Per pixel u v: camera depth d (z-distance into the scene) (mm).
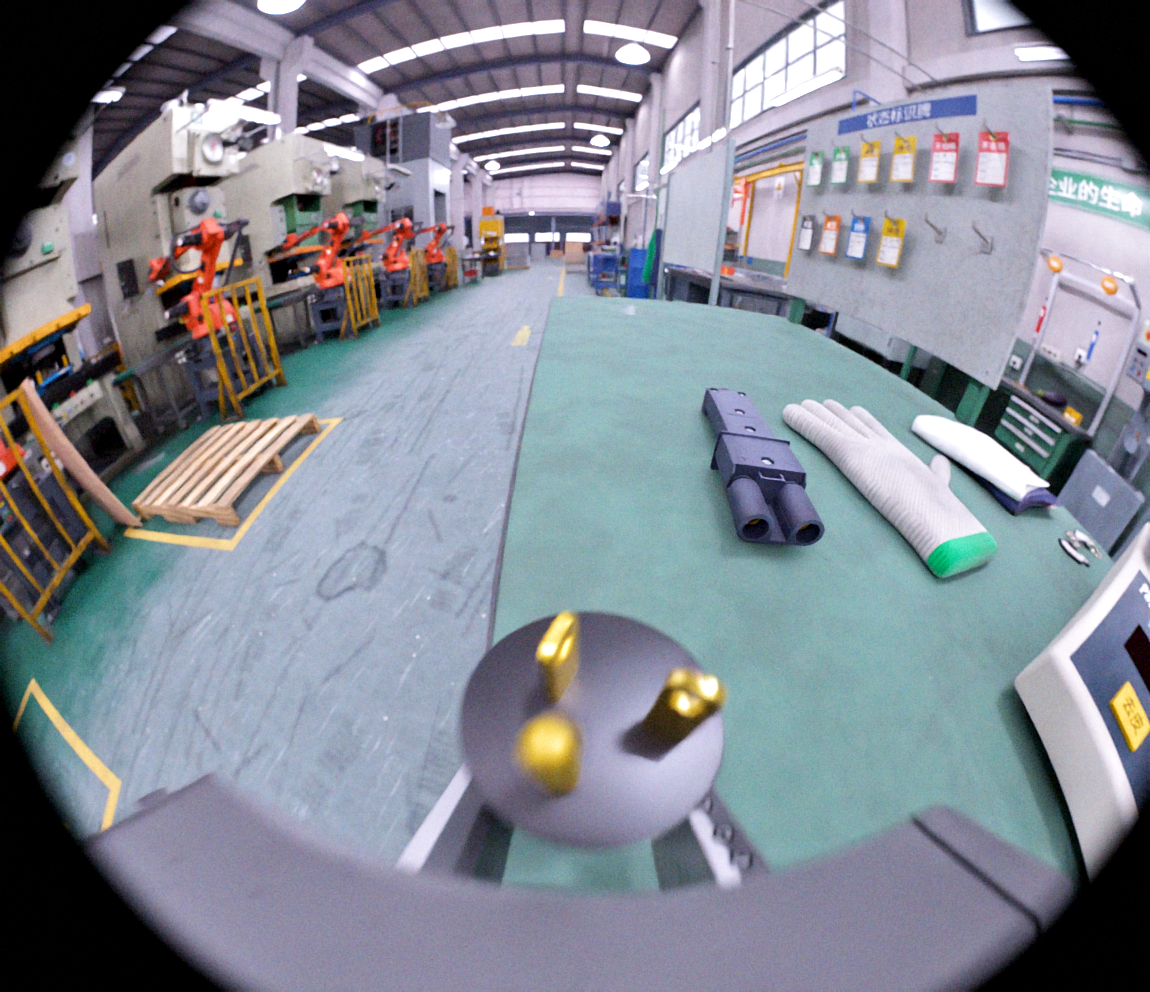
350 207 5165
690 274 2634
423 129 6383
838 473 243
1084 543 164
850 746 92
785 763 92
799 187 3706
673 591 156
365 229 5663
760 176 4129
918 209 360
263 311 2227
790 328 776
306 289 4265
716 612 147
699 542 182
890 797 72
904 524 180
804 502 170
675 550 177
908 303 455
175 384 2518
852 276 584
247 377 2335
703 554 175
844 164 470
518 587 154
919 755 81
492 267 11411
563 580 159
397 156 6750
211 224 1355
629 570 166
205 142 1188
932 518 168
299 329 3690
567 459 238
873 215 470
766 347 554
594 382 354
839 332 2994
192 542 1064
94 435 1361
